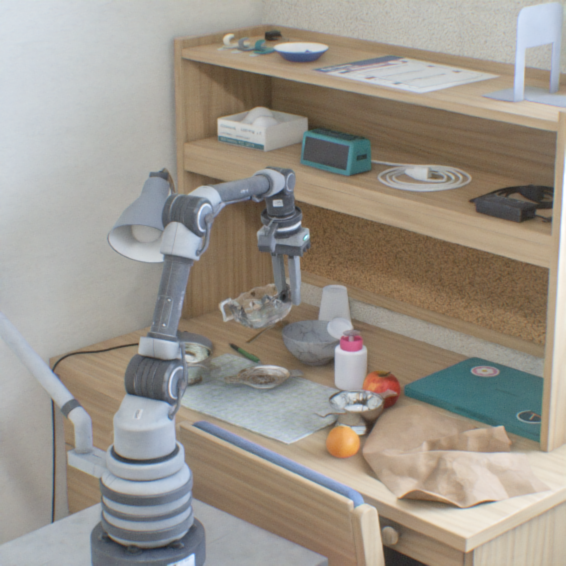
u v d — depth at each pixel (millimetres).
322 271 3397
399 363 3134
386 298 3287
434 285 3172
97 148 3140
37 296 3125
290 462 2578
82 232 3165
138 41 3147
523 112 2619
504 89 2786
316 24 3258
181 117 3224
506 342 3080
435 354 3179
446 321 3180
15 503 3215
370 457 2668
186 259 2373
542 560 2640
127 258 3266
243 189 2515
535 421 2816
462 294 3124
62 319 3184
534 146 2916
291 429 2825
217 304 3426
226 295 3439
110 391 3041
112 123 3151
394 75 2908
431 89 2793
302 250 2689
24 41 2957
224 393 2983
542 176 2919
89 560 2444
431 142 3094
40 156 3047
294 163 3082
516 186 2896
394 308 3277
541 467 2681
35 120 3018
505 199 2732
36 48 2979
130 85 3160
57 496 3290
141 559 2356
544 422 2725
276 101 3381
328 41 3228
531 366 3066
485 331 3112
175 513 2368
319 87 3278
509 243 2690
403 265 3220
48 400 3210
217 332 3303
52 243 3119
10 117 2976
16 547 2484
